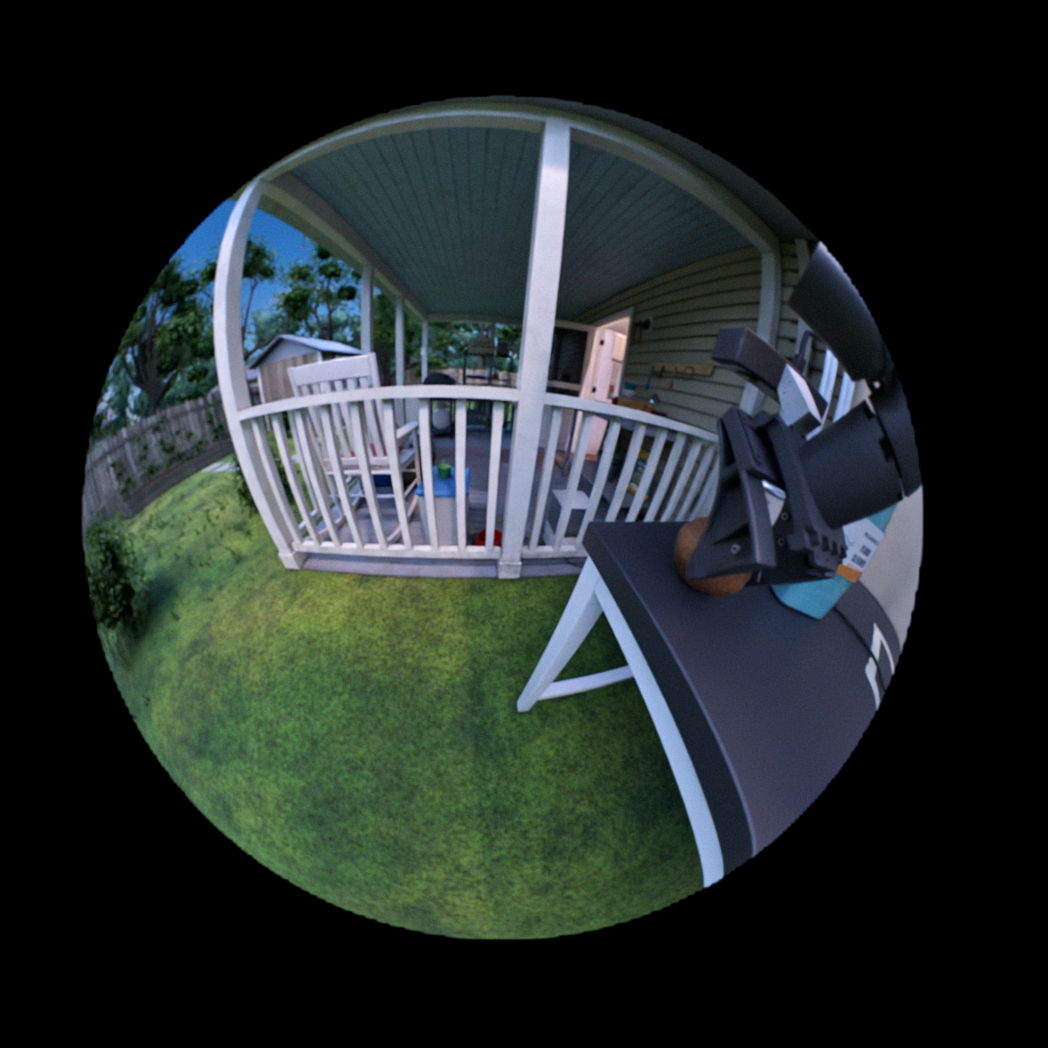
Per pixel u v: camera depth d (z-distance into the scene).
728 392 0.966
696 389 1.215
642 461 1.661
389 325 6.102
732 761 0.052
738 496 0.105
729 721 0.073
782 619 0.127
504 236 1.121
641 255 1.017
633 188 0.397
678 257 0.857
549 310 0.576
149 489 1.166
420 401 0.731
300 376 0.794
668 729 0.112
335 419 1.001
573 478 0.965
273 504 0.868
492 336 3.654
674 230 0.604
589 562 0.270
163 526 0.970
